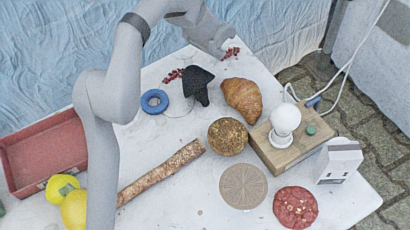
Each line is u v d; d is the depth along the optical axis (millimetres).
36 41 1018
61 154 918
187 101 977
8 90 1083
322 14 1676
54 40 1044
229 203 772
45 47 1041
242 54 1044
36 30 996
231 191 784
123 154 912
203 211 832
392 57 1503
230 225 813
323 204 825
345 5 1539
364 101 1804
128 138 933
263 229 805
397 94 1587
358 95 1825
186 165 888
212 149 860
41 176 892
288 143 836
